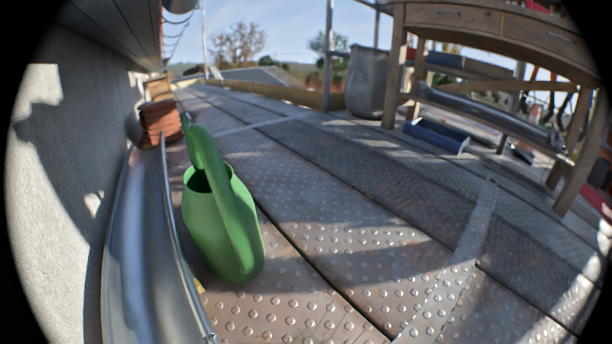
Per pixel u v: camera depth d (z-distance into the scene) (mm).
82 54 293
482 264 389
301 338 285
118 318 183
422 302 332
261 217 541
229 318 304
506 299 292
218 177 234
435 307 318
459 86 1086
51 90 168
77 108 296
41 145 148
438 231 500
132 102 1099
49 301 89
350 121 1356
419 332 280
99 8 185
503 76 916
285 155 867
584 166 364
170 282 296
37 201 126
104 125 504
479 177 771
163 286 292
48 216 148
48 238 135
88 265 226
